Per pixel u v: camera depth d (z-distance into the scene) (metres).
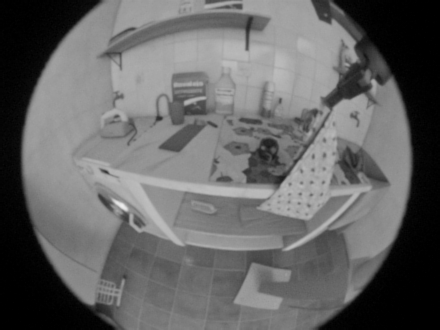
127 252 0.644
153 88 0.655
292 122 0.639
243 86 0.611
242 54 0.492
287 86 0.559
